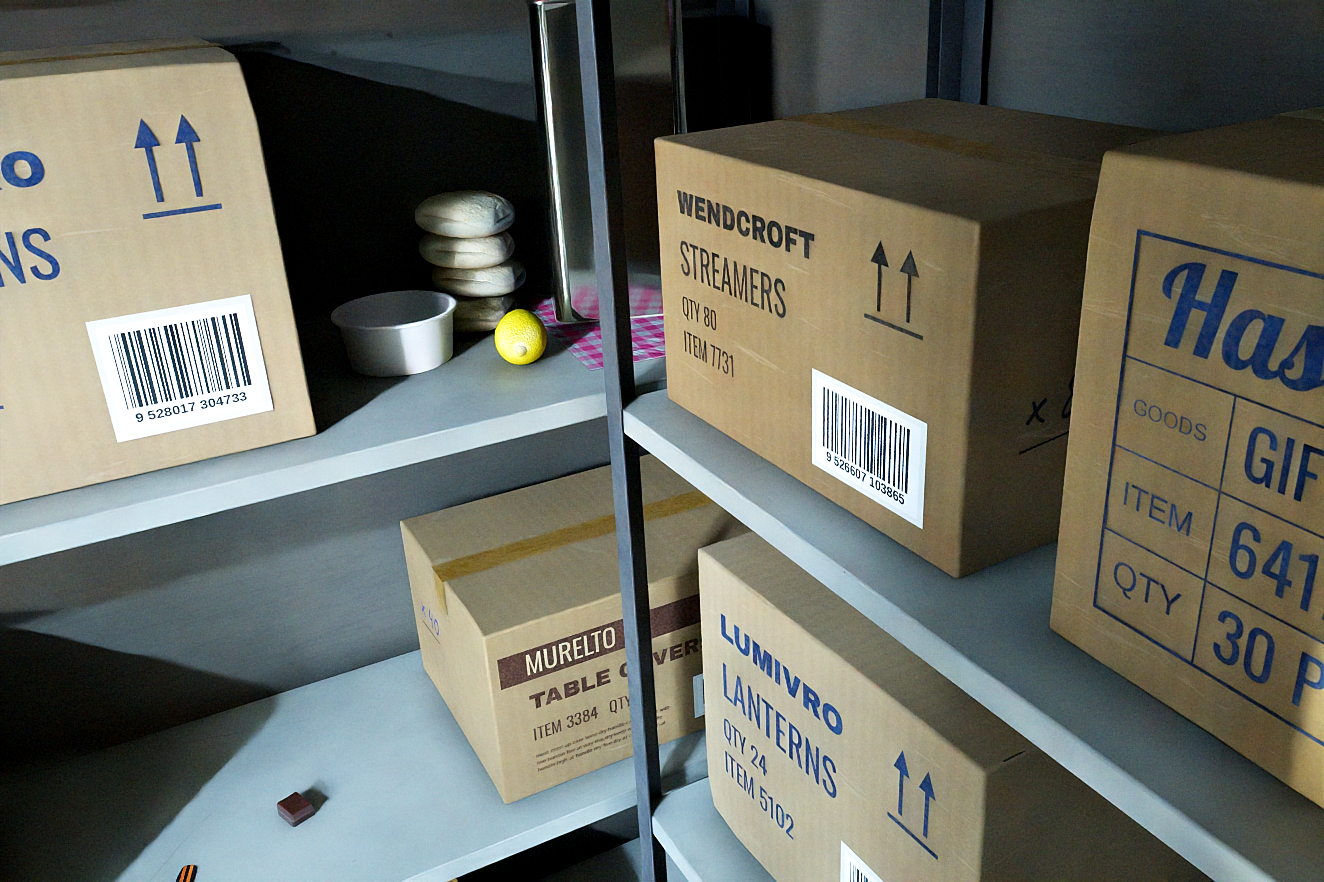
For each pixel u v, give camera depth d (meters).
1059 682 0.769
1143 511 0.717
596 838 2.198
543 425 1.266
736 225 1.046
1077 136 1.038
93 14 1.360
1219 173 0.616
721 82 1.752
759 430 1.099
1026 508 0.903
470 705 1.545
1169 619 0.719
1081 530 0.771
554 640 1.444
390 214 1.606
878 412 0.923
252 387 1.164
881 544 0.948
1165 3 1.105
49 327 1.061
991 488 0.874
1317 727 0.639
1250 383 0.627
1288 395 0.608
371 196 1.586
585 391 1.293
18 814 1.531
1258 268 0.607
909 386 0.882
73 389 1.089
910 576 0.901
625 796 1.514
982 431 0.847
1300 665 0.639
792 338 1.008
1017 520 0.902
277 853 1.441
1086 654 0.796
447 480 1.789
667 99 1.414
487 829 1.461
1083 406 0.743
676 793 1.505
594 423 1.880
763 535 1.021
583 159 1.428
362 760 1.596
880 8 1.469
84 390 1.093
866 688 1.082
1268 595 0.648
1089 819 1.064
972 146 1.017
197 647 1.690
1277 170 0.603
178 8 1.399
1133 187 0.669
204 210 1.086
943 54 1.316
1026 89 1.285
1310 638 0.630
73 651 1.606
